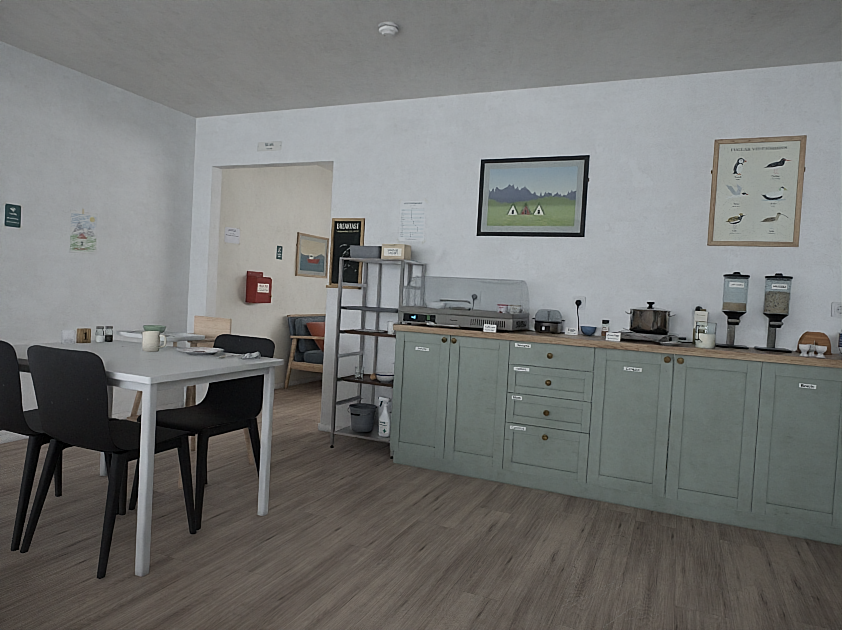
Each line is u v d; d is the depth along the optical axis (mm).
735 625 2093
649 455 3172
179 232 5023
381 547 2569
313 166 6750
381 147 4397
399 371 3756
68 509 2792
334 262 4549
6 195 3730
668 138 3610
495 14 2944
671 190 3604
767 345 3301
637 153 3681
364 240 4458
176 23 3252
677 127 3589
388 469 3702
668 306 3614
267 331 6182
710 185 3519
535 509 3141
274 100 4510
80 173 4173
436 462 3722
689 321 3568
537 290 3935
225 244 5536
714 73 3508
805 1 2659
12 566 2225
